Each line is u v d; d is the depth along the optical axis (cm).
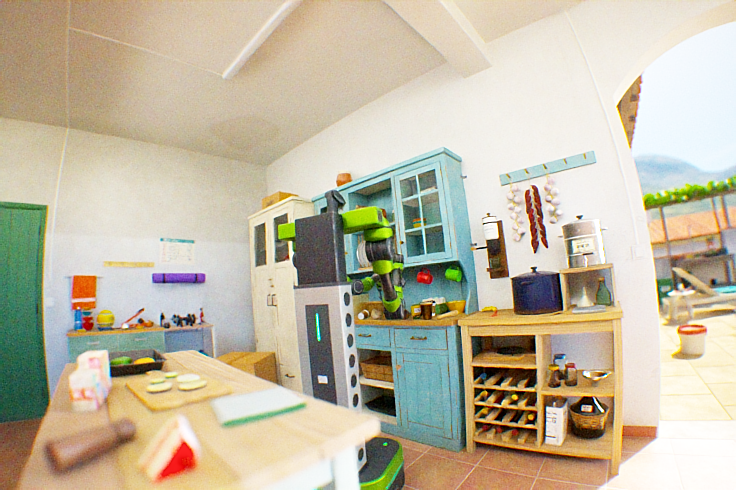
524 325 153.2
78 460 32.0
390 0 148.9
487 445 170.4
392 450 140.5
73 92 194.4
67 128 238.2
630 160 148.3
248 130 325.0
